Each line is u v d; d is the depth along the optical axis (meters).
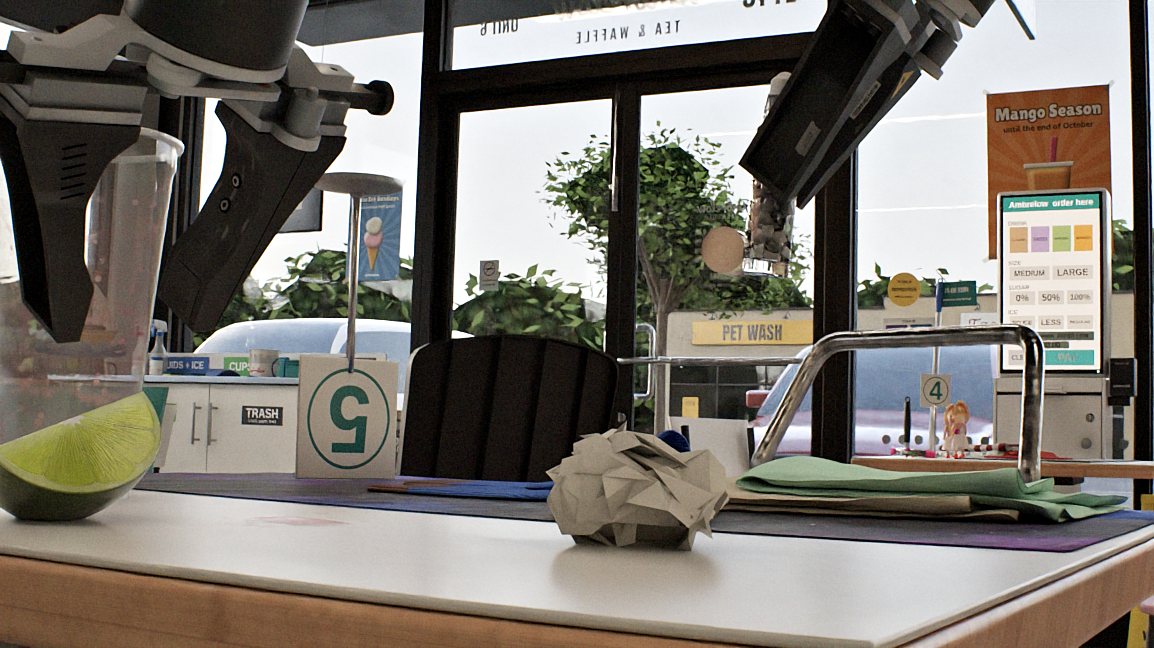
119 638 0.362
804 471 0.717
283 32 0.431
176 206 6.756
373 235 6.249
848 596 0.338
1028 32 5.986
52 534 0.432
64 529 0.453
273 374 5.953
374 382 0.958
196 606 0.348
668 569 0.396
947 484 0.649
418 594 0.318
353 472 0.943
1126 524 0.645
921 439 5.075
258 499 0.673
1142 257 4.706
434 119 6.099
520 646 0.299
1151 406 4.685
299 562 0.381
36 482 0.467
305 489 0.785
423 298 6.045
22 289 0.455
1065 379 4.439
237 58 0.423
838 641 0.265
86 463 0.486
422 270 6.060
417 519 0.578
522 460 2.778
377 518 0.575
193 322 0.492
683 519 0.448
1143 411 4.663
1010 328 2.079
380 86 0.515
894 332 2.247
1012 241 4.599
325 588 0.330
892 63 0.575
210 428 5.610
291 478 0.932
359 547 0.435
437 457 2.668
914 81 0.606
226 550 0.406
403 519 0.575
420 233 6.081
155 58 0.414
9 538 0.411
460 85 6.052
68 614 0.373
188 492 0.703
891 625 0.286
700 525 0.457
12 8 5.990
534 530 0.537
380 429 0.960
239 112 0.472
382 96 0.513
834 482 0.676
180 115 6.783
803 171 0.548
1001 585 0.369
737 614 0.299
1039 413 1.973
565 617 0.296
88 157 0.418
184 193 6.748
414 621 0.314
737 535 0.540
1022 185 4.958
